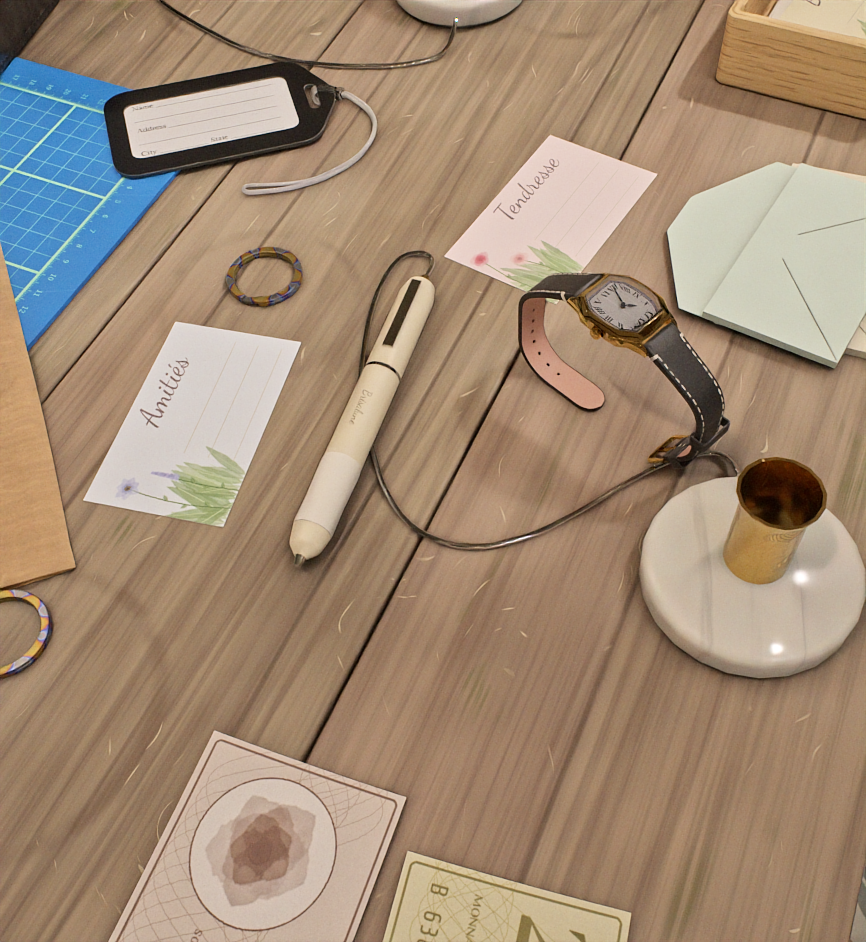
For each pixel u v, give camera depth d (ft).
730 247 1.458
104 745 1.124
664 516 1.187
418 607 1.193
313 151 1.635
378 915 1.017
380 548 1.238
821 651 1.095
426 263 1.491
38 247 1.534
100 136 1.664
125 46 1.803
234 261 1.496
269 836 1.061
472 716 1.120
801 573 1.126
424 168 1.601
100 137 1.662
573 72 1.707
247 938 1.012
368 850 1.044
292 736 1.118
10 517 1.281
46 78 1.749
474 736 1.108
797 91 1.615
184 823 1.070
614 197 1.543
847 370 1.348
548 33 1.766
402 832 1.058
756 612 1.108
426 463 1.302
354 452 1.265
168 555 1.248
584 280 1.195
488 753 1.097
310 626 1.187
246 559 1.240
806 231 1.452
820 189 1.495
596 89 1.681
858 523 1.225
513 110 1.664
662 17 1.772
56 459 1.334
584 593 1.193
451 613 1.187
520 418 1.333
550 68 1.716
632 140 1.612
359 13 1.824
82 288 1.497
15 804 1.095
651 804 1.061
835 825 1.042
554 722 1.112
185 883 1.040
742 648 1.095
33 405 1.373
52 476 1.315
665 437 1.305
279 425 1.346
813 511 1.034
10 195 1.597
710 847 1.036
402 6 1.805
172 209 1.578
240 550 1.247
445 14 1.760
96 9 1.864
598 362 1.376
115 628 1.199
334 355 1.406
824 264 1.417
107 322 1.466
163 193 1.598
